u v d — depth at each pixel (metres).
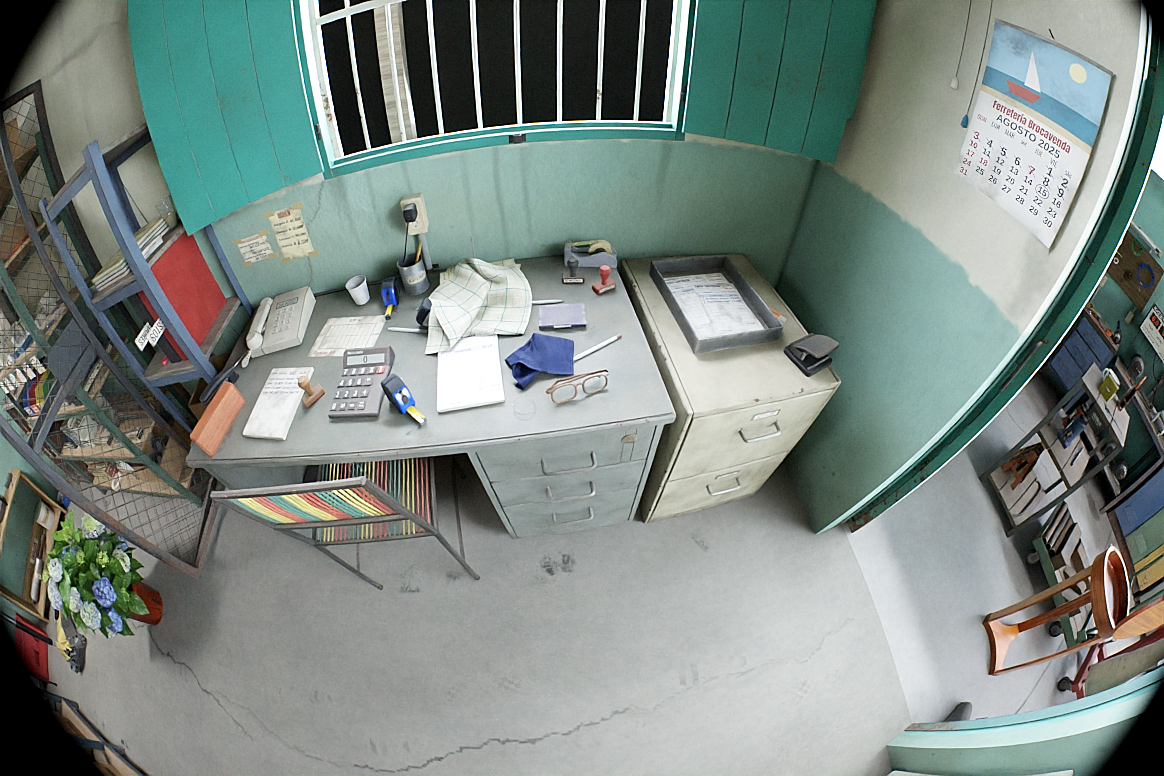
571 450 0.818
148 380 0.653
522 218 1.039
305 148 0.677
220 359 1.005
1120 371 0.871
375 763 0.614
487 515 1.326
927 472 0.887
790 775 0.626
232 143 0.543
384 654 0.915
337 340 0.871
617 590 1.158
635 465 0.935
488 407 0.757
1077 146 0.213
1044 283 0.388
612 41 2.090
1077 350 1.303
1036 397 1.739
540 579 1.175
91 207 0.400
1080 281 0.351
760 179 1.070
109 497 0.899
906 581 1.071
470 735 0.766
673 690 0.910
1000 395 0.622
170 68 0.296
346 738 0.653
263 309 0.856
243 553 1.031
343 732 0.666
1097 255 0.284
